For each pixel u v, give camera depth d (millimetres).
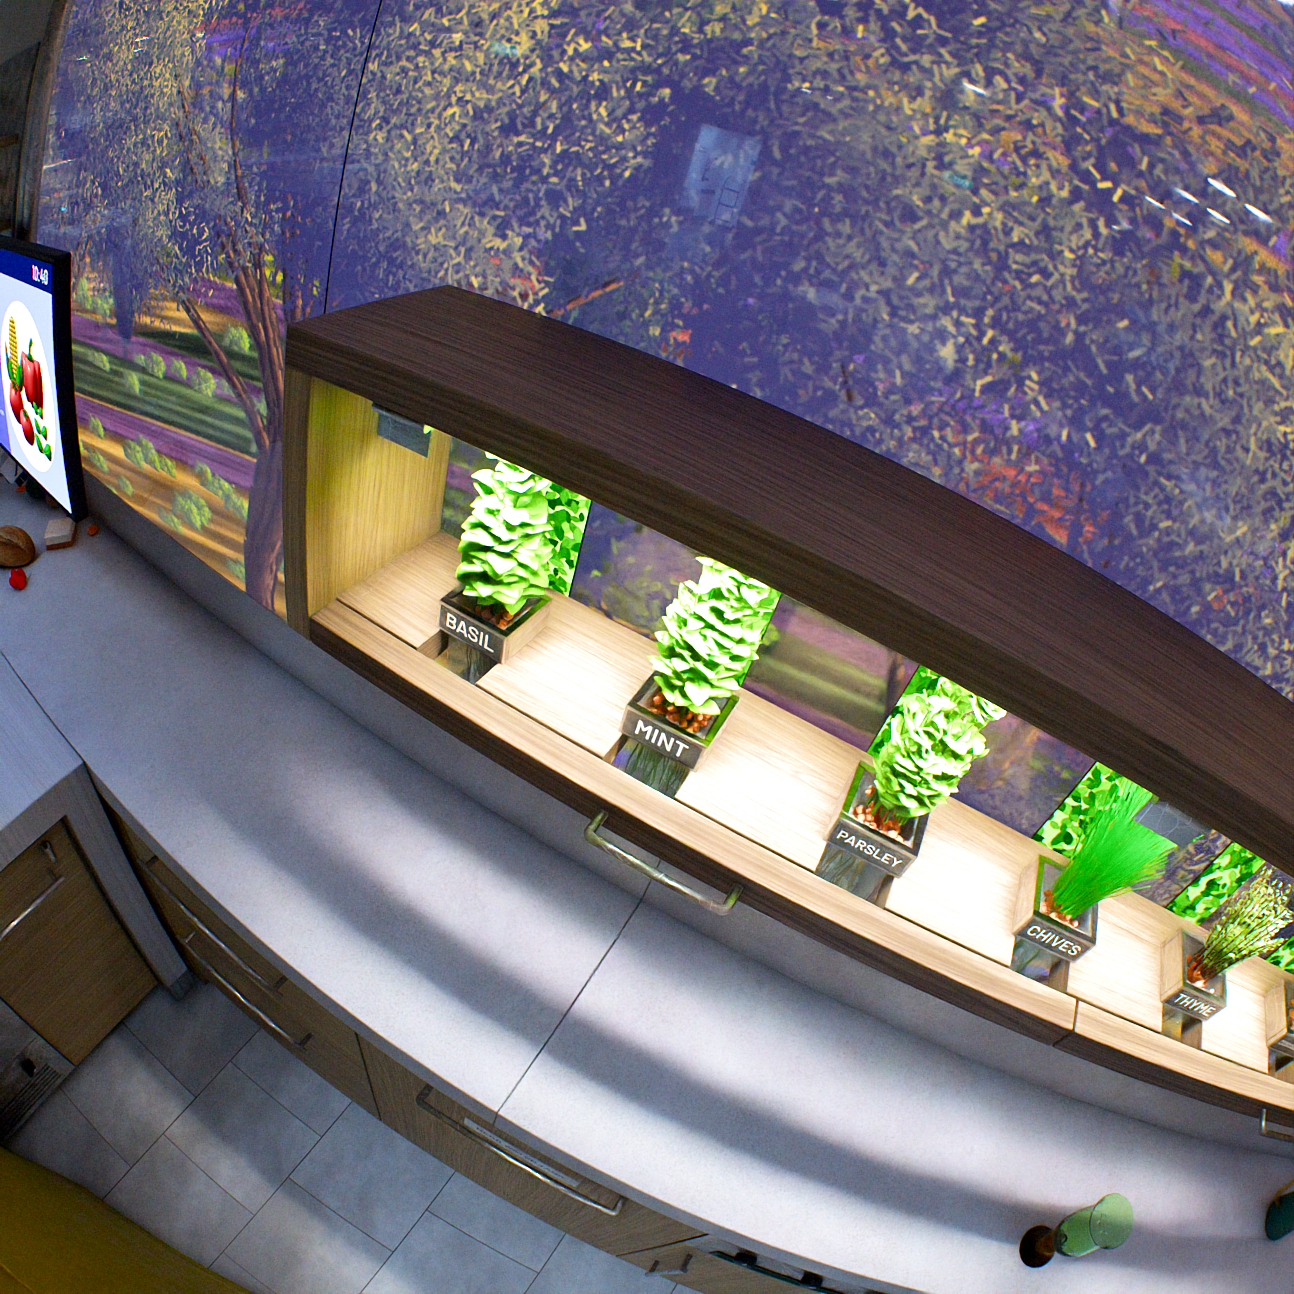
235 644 1294
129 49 748
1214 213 401
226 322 941
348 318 612
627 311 691
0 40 907
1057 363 539
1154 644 525
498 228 700
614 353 675
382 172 716
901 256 557
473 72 612
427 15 588
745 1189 788
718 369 683
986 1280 680
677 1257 1007
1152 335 485
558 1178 942
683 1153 818
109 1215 864
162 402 1109
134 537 1374
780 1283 896
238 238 854
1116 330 499
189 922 1195
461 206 702
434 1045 859
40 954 999
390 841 1086
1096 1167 837
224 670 1239
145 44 732
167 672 1191
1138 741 426
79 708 1060
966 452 616
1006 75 428
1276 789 414
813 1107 903
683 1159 811
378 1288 1098
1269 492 486
